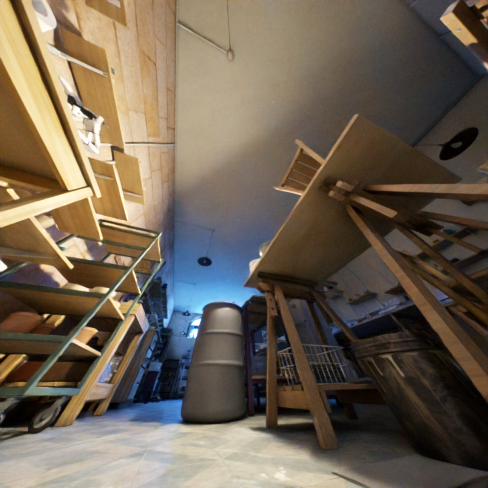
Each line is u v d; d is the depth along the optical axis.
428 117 2.397
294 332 0.700
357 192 0.512
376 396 0.648
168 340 5.175
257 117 2.356
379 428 0.573
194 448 0.422
